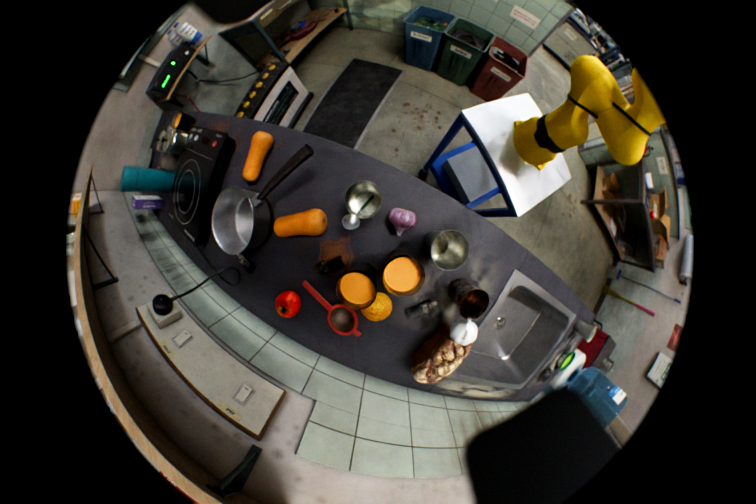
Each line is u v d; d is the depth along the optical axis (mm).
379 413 336
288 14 486
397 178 363
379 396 393
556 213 1104
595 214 1044
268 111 797
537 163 387
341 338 438
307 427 230
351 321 412
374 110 1069
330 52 956
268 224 367
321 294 418
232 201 353
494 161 421
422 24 570
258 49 623
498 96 851
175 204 337
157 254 313
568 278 1193
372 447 234
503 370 530
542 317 541
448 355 319
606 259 1108
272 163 368
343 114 1084
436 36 575
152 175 245
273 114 853
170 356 144
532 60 770
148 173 225
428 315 413
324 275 409
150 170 233
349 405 331
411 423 329
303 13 568
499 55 586
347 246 394
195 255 431
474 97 991
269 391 244
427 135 1087
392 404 379
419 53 794
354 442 235
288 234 356
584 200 990
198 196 328
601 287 1163
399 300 410
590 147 754
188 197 330
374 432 276
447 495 117
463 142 1078
